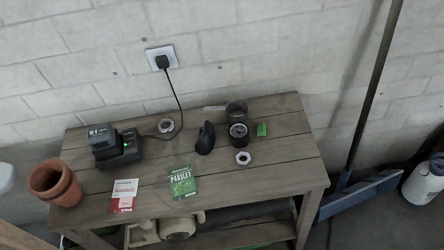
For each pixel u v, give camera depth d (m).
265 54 1.018
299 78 1.132
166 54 0.951
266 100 1.164
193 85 1.090
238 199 0.961
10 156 1.290
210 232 1.487
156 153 1.079
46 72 0.964
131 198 0.988
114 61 0.964
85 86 1.032
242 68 1.054
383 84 1.222
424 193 1.536
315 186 0.953
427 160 1.528
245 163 0.999
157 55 0.950
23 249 0.968
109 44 0.912
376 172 1.806
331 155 1.643
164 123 1.152
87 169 1.075
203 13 0.869
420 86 1.261
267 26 0.931
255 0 0.857
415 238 1.577
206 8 0.858
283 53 1.025
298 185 0.956
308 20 0.933
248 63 1.040
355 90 1.229
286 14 0.906
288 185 0.959
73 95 1.058
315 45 1.016
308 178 0.966
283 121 1.100
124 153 1.019
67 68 0.962
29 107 1.076
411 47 1.077
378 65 1.006
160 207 0.962
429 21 0.992
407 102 1.341
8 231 0.889
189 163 1.042
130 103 1.125
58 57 0.925
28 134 1.192
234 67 1.046
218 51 0.983
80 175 1.061
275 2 0.870
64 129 1.196
